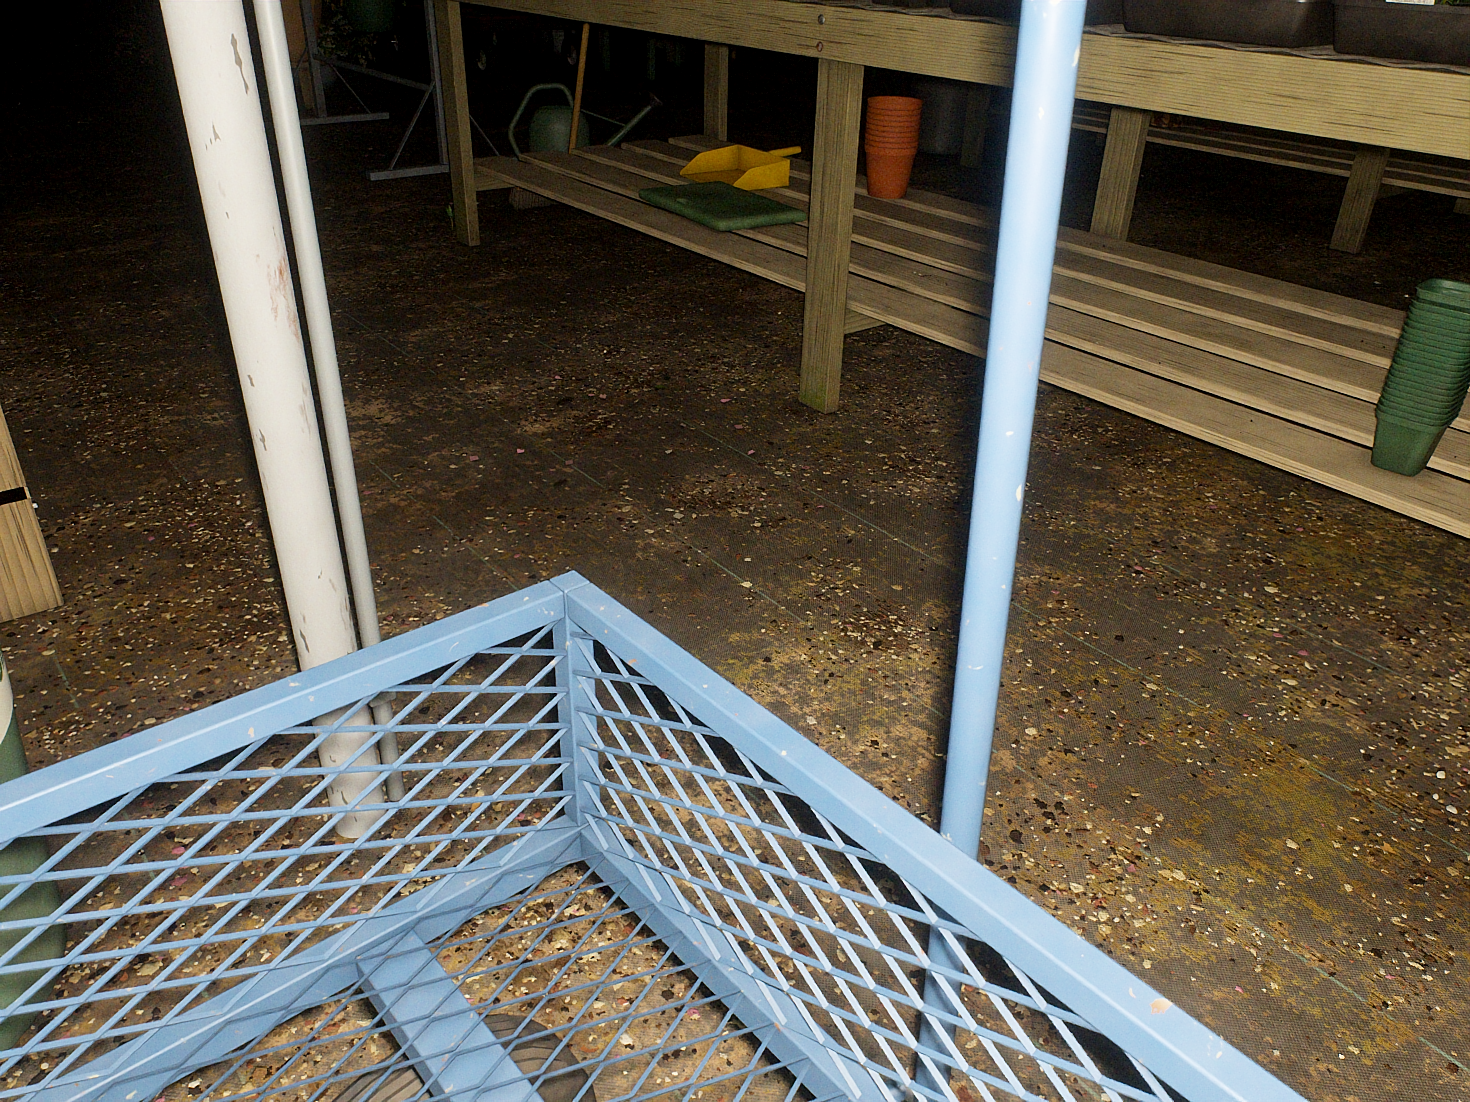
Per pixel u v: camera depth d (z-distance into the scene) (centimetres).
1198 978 114.2
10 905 99.5
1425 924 121.2
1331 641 169.2
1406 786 140.8
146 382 246.9
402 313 293.0
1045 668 161.0
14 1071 101.7
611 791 75.1
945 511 203.0
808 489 209.3
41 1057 103.0
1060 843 130.4
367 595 118.1
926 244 272.5
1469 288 155.9
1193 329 220.3
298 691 60.5
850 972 113.7
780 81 724.0
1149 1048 43.6
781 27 211.8
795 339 283.3
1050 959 46.4
